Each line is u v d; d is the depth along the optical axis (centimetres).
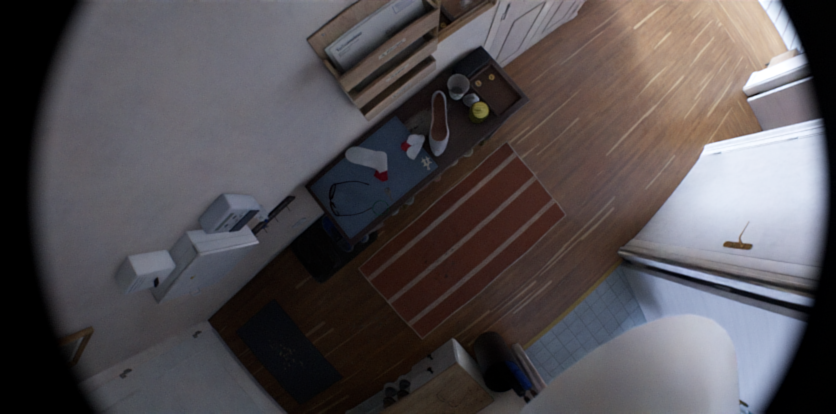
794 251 81.1
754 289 92.8
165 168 55.9
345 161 137.3
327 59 70.0
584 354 218.8
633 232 221.2
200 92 48.4
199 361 180.6
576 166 222.5
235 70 51.3
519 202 221.4
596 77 224.3
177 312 142.1
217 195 85.1
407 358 219.0
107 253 55.9
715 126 223.5
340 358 219.0
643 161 222.6
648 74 224.5
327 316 219.8
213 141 63.6
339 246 213.5
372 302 220.1
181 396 144.2
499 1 108.1
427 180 137.2
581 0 191.3
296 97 76.1
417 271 220.2
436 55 118.2
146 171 51.1
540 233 221.0
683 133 223.3
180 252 84.6
